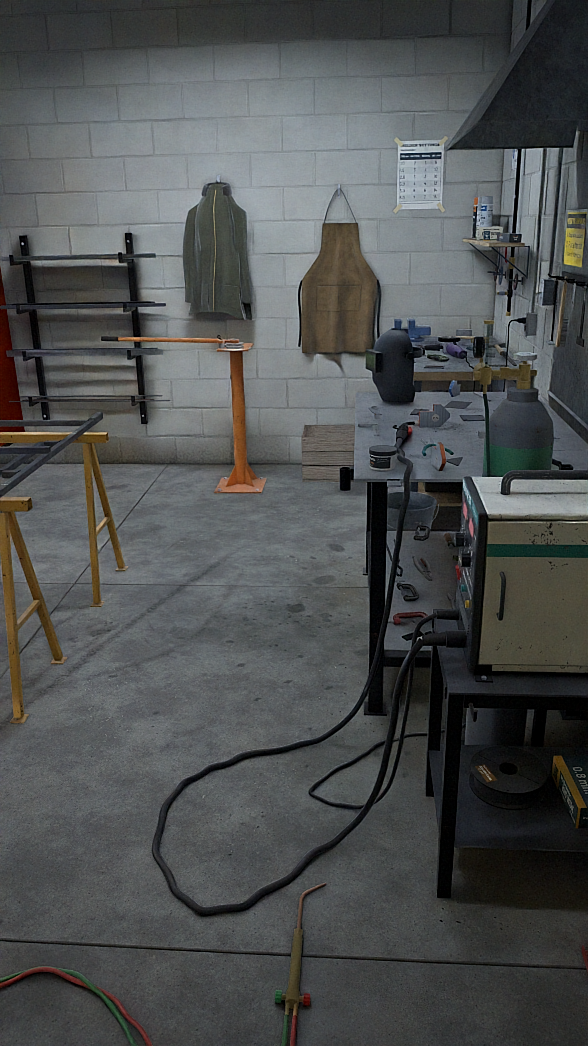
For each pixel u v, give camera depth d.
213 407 5.580
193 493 5.112
